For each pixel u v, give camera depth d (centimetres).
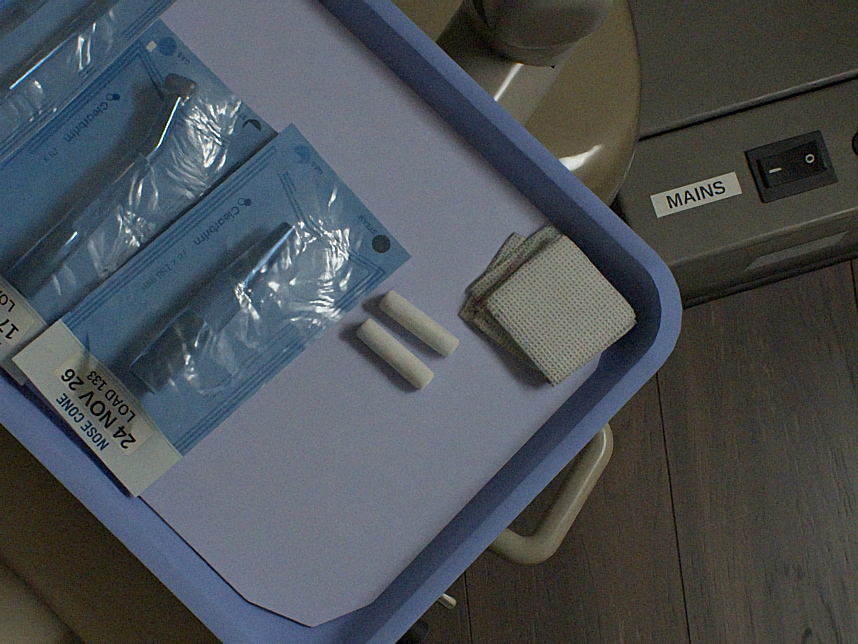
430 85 94.9
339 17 95.8
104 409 90.5
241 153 93.7
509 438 92.4
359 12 95.0
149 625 91.8
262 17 95.5
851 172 168.2
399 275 93.5
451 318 93.3
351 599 90.3
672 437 180.8
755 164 167.4
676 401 181.5
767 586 178.7
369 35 95.4
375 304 93.1
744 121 168.4
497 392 92.8
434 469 91.8
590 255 94.4
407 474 91.6
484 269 93.9
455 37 102.2
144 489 90.2
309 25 95.6
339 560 90.6
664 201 166.4
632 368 91.7
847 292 184.8
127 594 92.0
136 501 90.4
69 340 90.8
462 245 94.0
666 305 92.4
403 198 94.3
